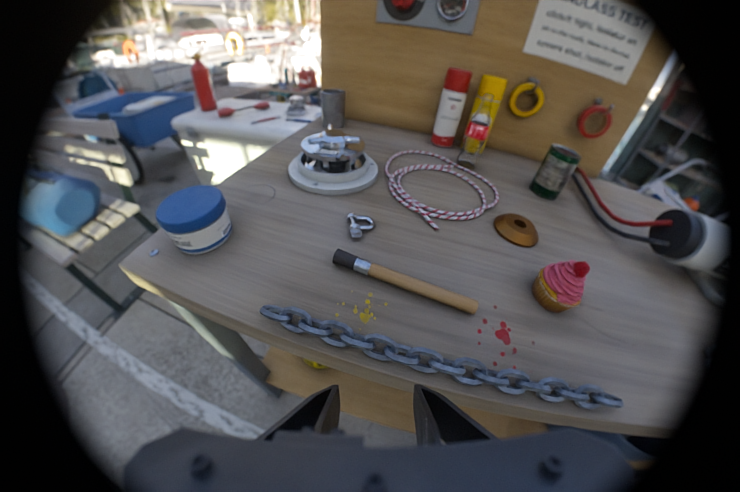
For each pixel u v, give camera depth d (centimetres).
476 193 49.4
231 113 135.1
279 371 74.3
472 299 27.7
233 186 43.5
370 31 58.0
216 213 29.5
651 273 36.6
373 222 38.1
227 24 666.1
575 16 42.6
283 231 35.9
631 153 241.7
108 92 183.2
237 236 34.2
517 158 67.7
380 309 27.9
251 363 60.7
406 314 27.7
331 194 43.8
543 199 51.2
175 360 89.7
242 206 39.4
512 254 36.8
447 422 9.4
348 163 45.6
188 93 178.5
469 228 40.5
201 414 77.4
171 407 76.8
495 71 56.6
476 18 49.8
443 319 27.6
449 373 21.4
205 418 76.6
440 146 65.7
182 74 543.3
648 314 29.7
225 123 127.2
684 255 30.9
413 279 29.1
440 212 42.3
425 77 62.7
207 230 29.3
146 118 145.5
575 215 47.9
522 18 46.8
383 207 42.5
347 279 30.6
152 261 29.2
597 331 27.4
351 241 35.6
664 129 210.3
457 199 46.8
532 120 61.7
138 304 104.9
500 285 32.0
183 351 93.1
